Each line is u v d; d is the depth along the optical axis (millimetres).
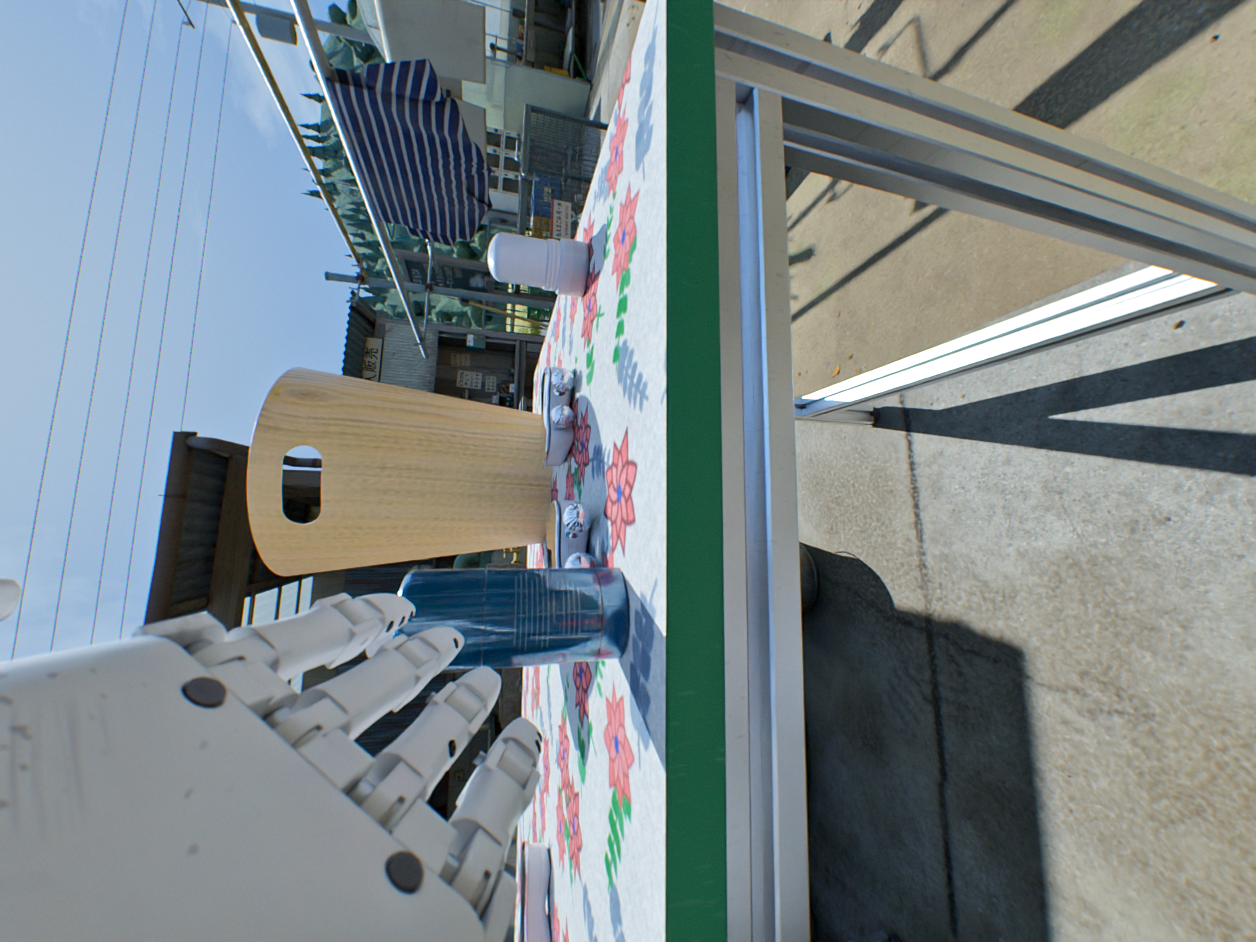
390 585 4677
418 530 510
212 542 2538
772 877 189
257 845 53
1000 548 803
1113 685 644
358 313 4382
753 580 211
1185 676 575
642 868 188
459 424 531
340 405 488
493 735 4227
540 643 208
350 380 532
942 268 936
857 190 1176
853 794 1094
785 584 204
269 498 443
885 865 995
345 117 1107
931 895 888
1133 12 649
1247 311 539
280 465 445
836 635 1177
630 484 231
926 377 719
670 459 185
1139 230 343
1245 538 533
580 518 287
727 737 188
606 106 4431
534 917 405
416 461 495
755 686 205
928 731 917
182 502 2061
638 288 233
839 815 1133
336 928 51
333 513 468
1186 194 342
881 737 1026
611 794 237
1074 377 708
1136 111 645
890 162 293
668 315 193
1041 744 725
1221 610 548
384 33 1456
